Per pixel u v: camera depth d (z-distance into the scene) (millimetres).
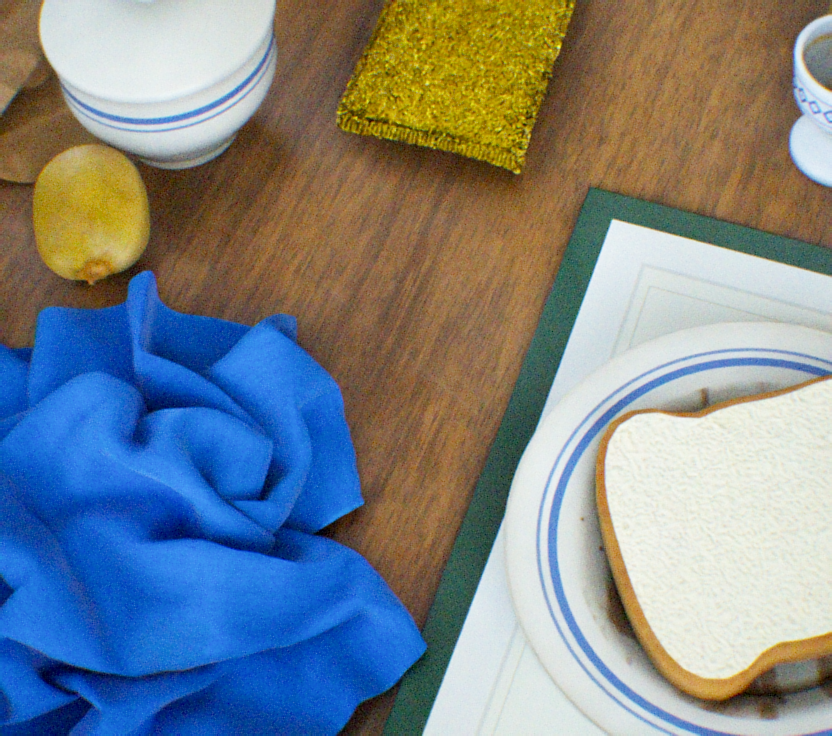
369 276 731
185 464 638
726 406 653
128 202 712
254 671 636
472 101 752
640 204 738
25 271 741
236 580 628
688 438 647
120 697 609
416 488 678
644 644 615
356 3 813
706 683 599
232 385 687
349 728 627
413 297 724
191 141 723
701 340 680
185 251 742
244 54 702
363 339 715
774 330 681
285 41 802
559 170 755
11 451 663
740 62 784
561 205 746
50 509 664
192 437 656
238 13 707
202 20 701
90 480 664
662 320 707
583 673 611
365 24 805
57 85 794
